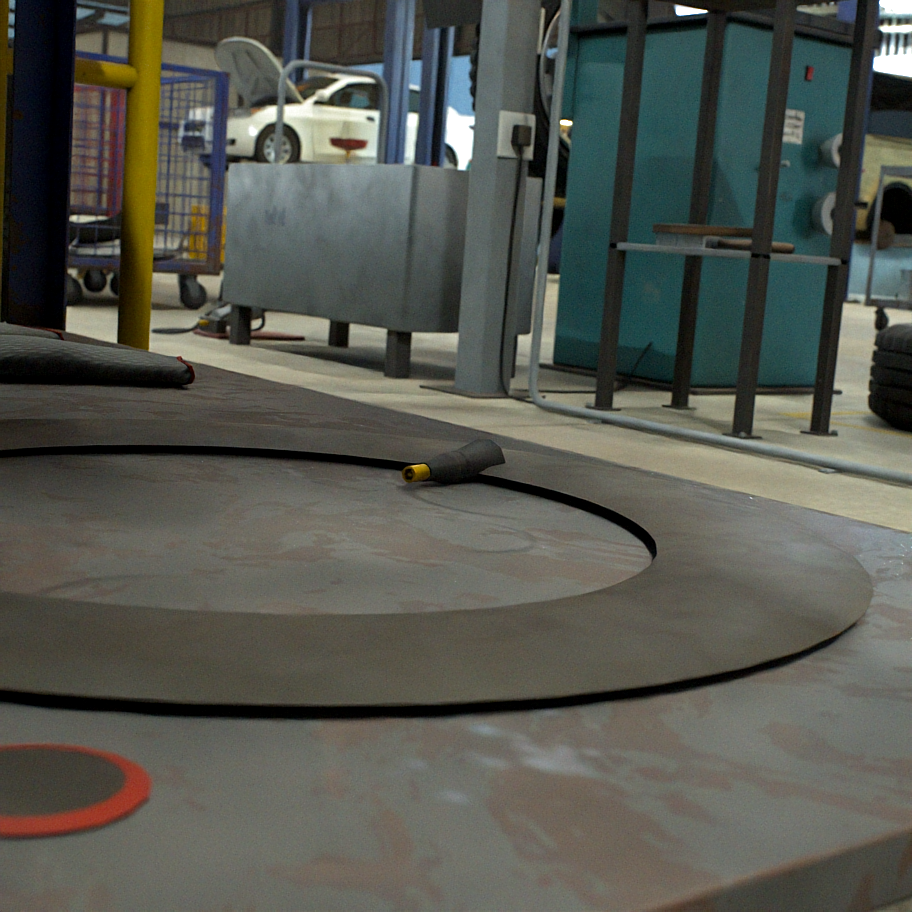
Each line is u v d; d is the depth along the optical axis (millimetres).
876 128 17637
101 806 281
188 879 258
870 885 302
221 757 318
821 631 442
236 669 353
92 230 4798
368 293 3083
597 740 347
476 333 2818
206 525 560
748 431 2460
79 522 548
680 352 2839
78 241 4807
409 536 567
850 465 2093
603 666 380
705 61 2764
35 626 372
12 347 973
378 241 3047
